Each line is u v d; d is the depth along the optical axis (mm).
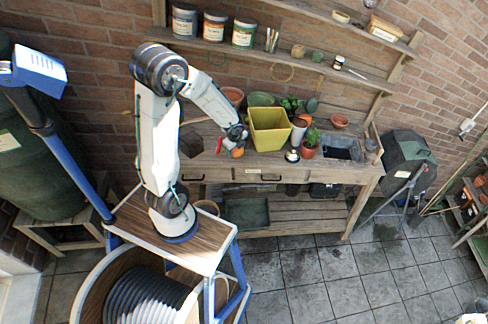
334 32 902
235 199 1200
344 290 1729
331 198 1817
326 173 1209
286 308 1362
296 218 1525
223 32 530
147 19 329
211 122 758
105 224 345
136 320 426
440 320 2182
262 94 922
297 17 735
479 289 2743
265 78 900
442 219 2968
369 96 1378
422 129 1894
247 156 850
